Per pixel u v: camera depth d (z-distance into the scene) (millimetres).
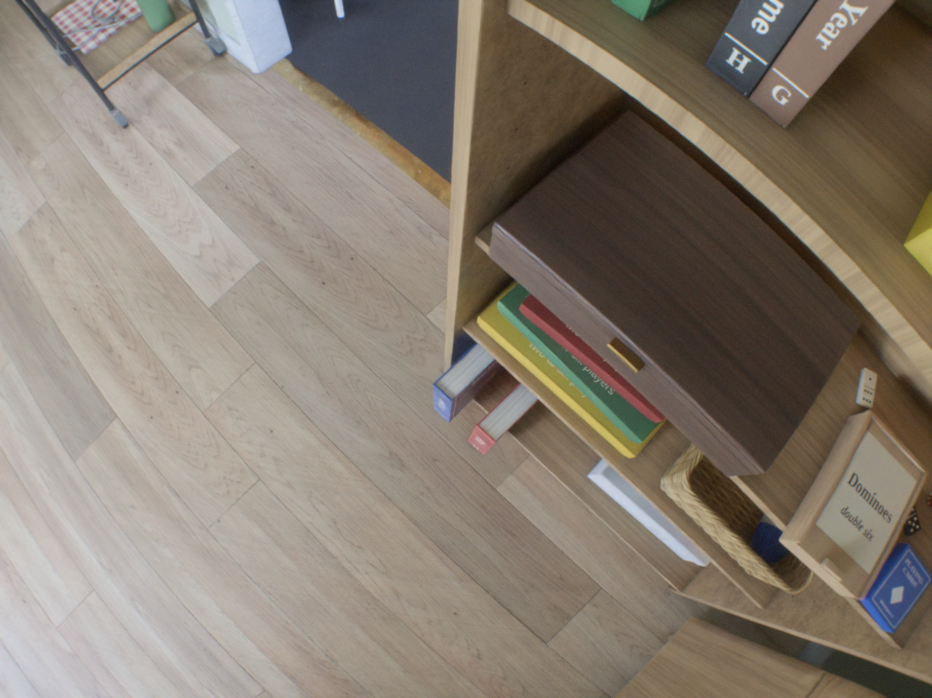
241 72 1606
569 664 1198
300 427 1329
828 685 590
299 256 1440
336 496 1290
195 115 1561
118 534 1246
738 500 875
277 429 1327
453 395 976
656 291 520
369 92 1582
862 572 490
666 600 1238
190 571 1232
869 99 278
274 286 1418
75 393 1334
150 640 1180
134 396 1337
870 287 247
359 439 1326
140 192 1489
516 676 1189
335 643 1202
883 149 268
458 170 475
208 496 1281
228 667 1174
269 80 1595
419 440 1328
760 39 232
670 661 1003
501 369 1239
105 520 1253
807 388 499
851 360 591
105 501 1266
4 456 1281
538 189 544
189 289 1413
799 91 238
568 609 1233
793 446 564
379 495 1294
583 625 1222
